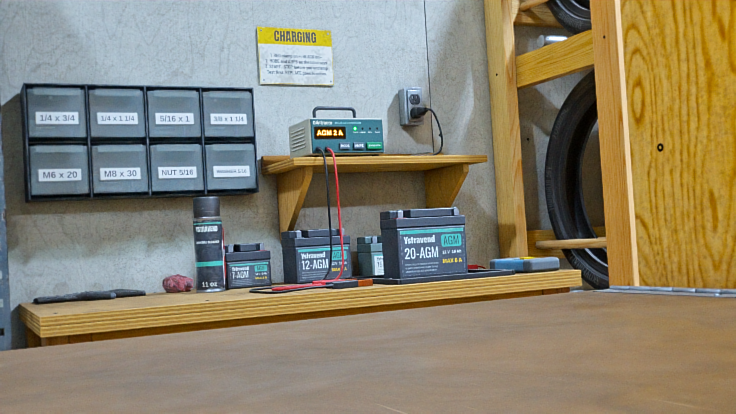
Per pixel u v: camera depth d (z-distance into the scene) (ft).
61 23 6.762
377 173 7.867
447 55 8.251
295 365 1.391
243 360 1.491
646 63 2.618
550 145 8.299
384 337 1.704
